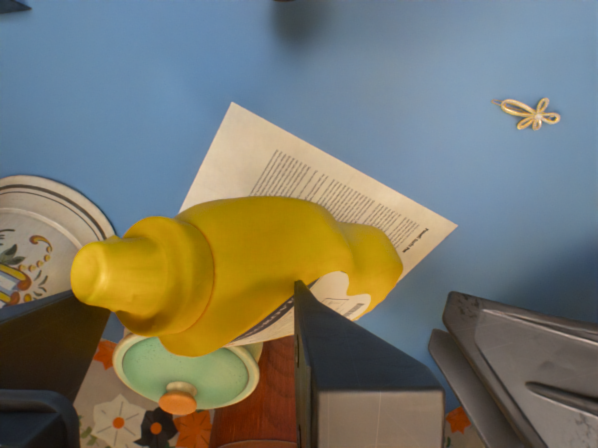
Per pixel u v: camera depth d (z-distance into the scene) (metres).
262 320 0.143
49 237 0.390
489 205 0.430
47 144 0.393
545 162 0.395
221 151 0.395
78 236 0.419
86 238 0.428
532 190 0.417
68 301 0.112
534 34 0.321
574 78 0.342
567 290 0.514
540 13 0.311
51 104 0.367
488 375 0.119
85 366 0.120
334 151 0.393
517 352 0.121
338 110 0.366
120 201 0.436
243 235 0.135
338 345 0.075
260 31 0.324
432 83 0.348
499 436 0.173
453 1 0.307
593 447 0.104
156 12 0.316
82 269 0.110
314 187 0.420
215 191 0.425
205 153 0.397
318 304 0.103
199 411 0.607
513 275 0.498
